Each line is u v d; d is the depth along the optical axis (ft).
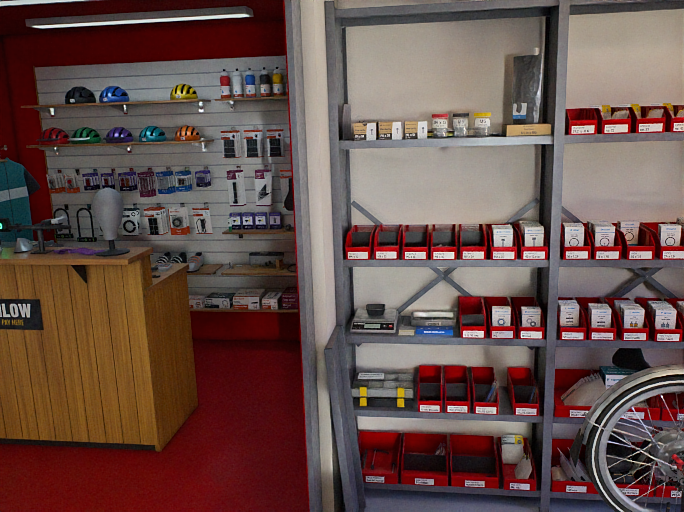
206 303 16.363
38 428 11.855
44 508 10.075
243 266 16.543
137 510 9.943
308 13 7.721
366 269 10.288
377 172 9.926
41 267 11.126
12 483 10.806
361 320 9.680
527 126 8.424
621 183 9.457
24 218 15.678
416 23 9.374
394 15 9.125
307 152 8.088
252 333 17.259
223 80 15.464
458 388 9.725
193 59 15.882
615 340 8.846
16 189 15.415
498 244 8.867
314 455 8.568
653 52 9.017
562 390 10.015
